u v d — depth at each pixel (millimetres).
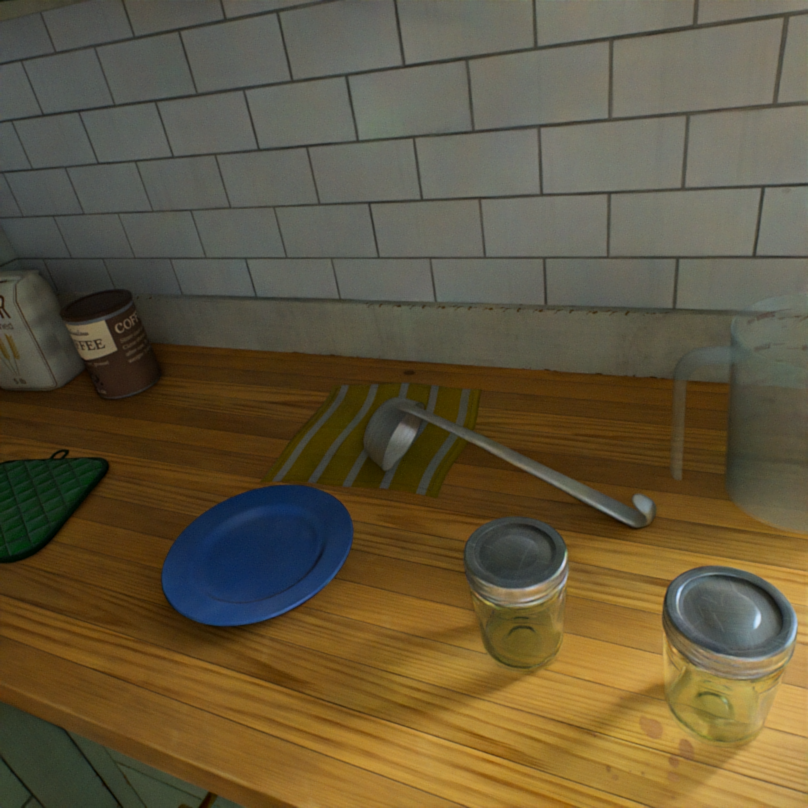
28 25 926
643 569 575
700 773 427
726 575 432
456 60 725
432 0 702
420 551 635
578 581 575
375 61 761
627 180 722
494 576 462
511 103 727
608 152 714
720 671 389
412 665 529
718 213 704
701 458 685
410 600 586
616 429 750
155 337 1166
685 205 713
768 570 553
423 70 745
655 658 501
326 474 762
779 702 458
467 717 484
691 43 632
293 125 847
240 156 904
